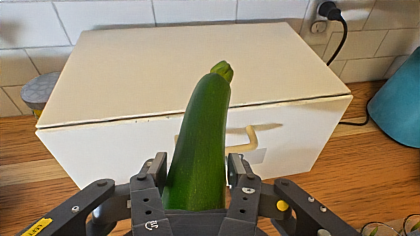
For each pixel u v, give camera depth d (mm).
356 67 602
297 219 109
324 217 100
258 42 380
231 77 217
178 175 156
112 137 252
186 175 154
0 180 384
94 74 295
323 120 316
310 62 344
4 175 391
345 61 579
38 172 398
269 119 289
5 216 345
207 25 416
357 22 505
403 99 453
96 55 326
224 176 167
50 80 394
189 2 401
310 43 510
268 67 329
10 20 362
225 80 202
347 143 483
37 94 367
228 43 372
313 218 99
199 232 88
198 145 166
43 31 383
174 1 395
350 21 499
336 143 481
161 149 284
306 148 359
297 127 314
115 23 399
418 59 426
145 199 98
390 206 389
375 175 431
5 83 431
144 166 150
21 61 410
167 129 262
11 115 482
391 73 649
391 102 477
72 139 241
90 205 101
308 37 498
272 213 126
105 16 388
